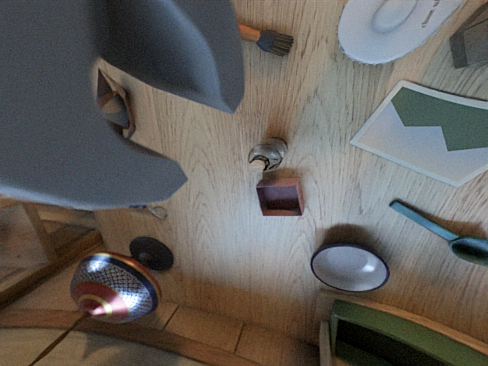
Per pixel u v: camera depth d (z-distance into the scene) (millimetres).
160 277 559
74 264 724
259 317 522
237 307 528
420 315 402
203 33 70
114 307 401
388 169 317
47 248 684
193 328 534
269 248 432
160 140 397
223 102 104
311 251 409
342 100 297
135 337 523
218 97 99
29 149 50
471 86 263
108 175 69
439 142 286
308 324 487
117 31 94
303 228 393
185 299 569
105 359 507
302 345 505
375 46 231
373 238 366
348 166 330
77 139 56
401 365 427
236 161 374
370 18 225
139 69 113
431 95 270
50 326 570
